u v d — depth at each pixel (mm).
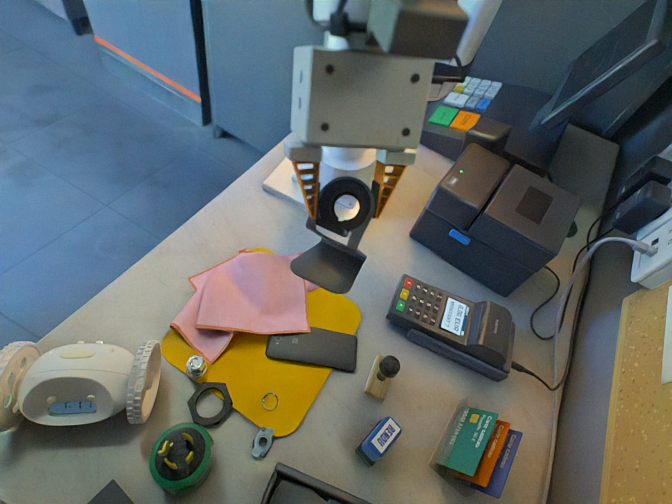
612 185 993
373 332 615
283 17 1287
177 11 1519
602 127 1042
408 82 302
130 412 443
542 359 646
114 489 444
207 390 526
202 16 1545
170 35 1614
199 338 554
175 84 1785
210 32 1475
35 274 1348
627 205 655
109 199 1562
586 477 523
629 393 511
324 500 433
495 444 513
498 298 697
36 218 1462
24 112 1726
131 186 1615
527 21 977
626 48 675
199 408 513
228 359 548
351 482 499
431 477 519
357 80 291
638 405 487
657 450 431
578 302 720
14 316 1265
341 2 242
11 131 1658
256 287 595
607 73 666
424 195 811
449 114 899
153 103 1907
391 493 501
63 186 1557
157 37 1658
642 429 463
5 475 449
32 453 463
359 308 634
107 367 448
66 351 448
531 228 607
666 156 736
